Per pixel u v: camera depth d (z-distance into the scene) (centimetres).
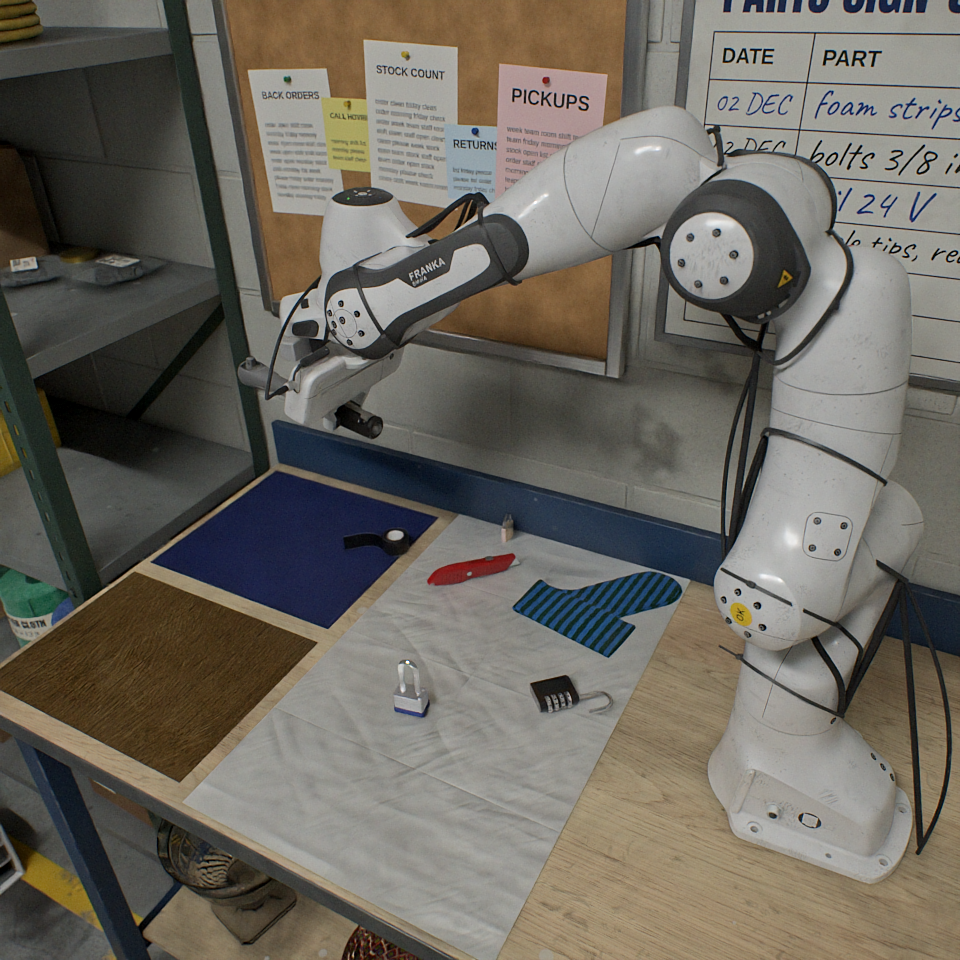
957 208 93.7
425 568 138.3
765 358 74.4
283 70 125.5
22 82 154.7
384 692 115.6
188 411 177.9
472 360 136.4
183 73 132.1
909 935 85.7
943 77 88.6
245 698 115.5
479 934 87.0
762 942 85.5
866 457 73.0
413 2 111.2
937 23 86.7
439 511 152.4
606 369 122.9
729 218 65.0
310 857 94.9
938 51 87.8
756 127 99.4
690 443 124.7
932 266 97.6
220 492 162.2
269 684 117.5
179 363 170.9
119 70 142.5
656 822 97.5
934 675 115.4
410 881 92.1
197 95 135.4
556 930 87.2
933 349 101.8
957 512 110.8
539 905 89.5
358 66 119.5
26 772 200.5
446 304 84.6
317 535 147.0
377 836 96.9
